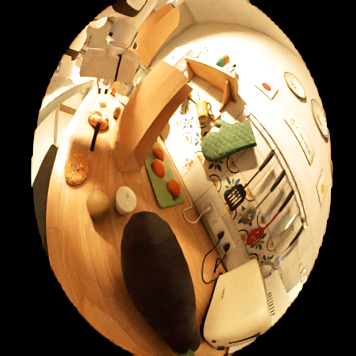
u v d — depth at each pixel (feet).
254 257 0.987
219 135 1.386
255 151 1.231
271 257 0.784
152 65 3.860
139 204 0.774
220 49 1.683
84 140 0.498
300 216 0.550
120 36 0.241
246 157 1.316
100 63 0.321
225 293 0.522
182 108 2.121
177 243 0.365
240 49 1.312
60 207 0.168
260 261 0.898
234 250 1.224
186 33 2.843
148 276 0.210
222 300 0.459
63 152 0.265
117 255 0.380
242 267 0.703
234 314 0.242
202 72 1.615
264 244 0.936
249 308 0.203
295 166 0.748
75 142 0.397
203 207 1.536
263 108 1.148
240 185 1.150
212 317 0.326
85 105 0.588
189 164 1.873
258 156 1.197
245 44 1.181
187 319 0.172
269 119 1.087
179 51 2.004
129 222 0.334
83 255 0.196
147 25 0.431
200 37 2.201
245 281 0.484
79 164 0.380
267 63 0.899
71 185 0.292
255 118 1.141
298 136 0.661
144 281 0.199
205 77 1.696
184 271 0.289
